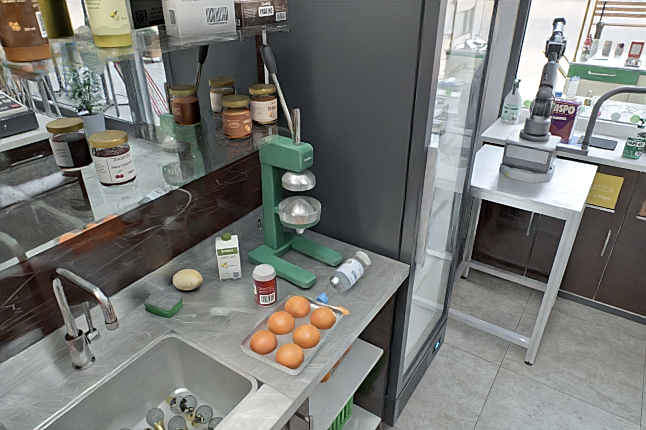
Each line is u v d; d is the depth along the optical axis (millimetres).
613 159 2223
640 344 2413
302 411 1158
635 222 2294
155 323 1264
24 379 1090
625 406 2081
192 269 1383
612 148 2324
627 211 2294
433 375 2237
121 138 989
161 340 1211
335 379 1594
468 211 3220
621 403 2095
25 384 1084
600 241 2426
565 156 2330
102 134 1009
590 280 2542
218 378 1181
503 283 2865
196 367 1225
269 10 1213
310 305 1308
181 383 1303
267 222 1491
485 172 2178
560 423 2006
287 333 1221
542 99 1987
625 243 2361
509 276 2713
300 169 1292
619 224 2340
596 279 2521
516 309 2654
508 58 2689
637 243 2330
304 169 1340
